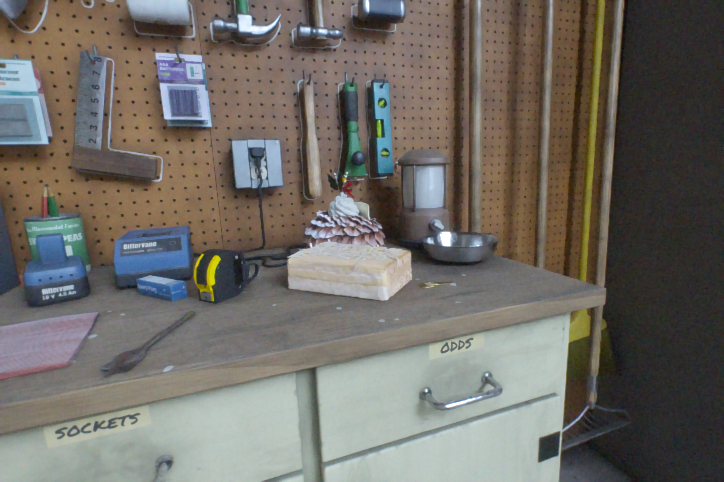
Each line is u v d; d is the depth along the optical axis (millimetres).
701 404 1051
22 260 734
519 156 1105
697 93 987
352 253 576
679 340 1088
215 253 527
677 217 1061
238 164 791
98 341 417
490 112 1045
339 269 529
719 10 927
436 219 807
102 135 745
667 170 1074
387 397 463
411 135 975
